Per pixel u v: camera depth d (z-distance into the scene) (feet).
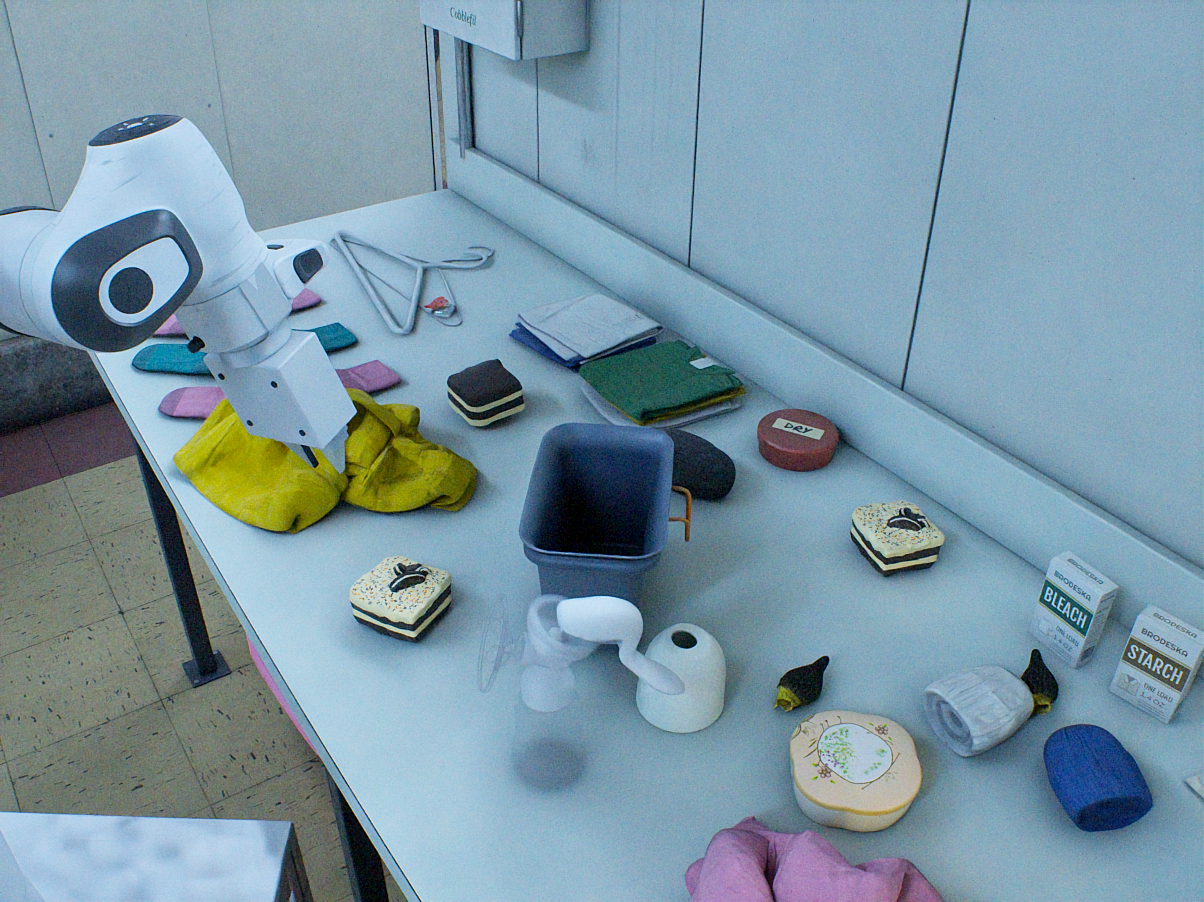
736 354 4.878
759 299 4.736
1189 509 3.285
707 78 4.554
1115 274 3.257
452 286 5.619
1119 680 3.257
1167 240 3.076
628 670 3.375
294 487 3.875
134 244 2.360
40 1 8.263
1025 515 3.765
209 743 6.664
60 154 8.909
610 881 2.746
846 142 4.019
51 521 8.492
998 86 3.391
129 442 9.448
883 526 3.778
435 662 3.391
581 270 5.767
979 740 2.989
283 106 9.859
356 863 4.388
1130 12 2.943
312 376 2.862
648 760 3.080
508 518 4.006
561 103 5.553
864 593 3.683
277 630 3.494
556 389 4.772
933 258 3.849
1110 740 2.924
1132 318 3.254
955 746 3.112
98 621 7.550
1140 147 3.054
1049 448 3.677
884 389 4.171
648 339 5.081
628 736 3.153
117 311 2.372
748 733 3.166
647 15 4.748
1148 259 3.147
